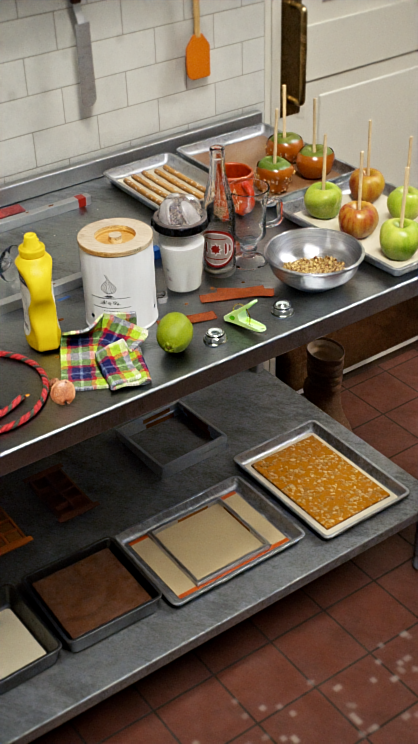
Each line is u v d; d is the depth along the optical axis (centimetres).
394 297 186.7
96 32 213.5
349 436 254.5
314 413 262.4
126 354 166.1
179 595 213.0
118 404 159.7
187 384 166.1
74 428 156.3
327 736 211.2
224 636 233.1
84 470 246.9
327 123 262.5
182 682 223.2
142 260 169.8
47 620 209.3
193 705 218.3
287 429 257.4
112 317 171.9
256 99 245.6
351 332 305.1
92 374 165.5
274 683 222.3
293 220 206.0
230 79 238.6
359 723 213.5
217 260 187.3
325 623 235.3
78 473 246.1
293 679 223.0
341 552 222.4
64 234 205.9
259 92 245.1
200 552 222.9
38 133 216.3
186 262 181.5
